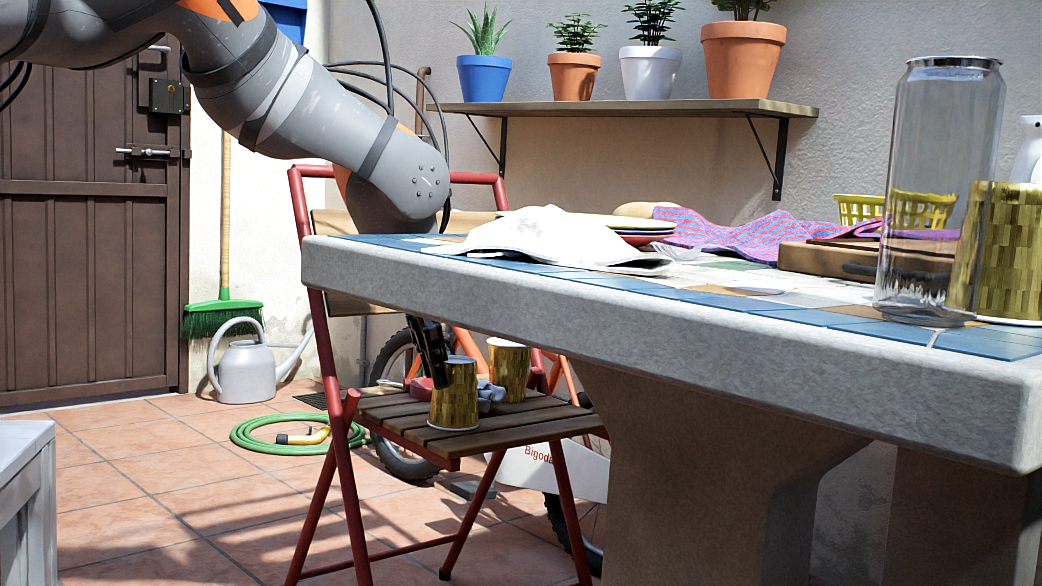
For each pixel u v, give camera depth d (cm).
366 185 117.3
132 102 287.6
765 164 199.8
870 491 185.9
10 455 80.3
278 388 324.8
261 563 186.7
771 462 85.1
